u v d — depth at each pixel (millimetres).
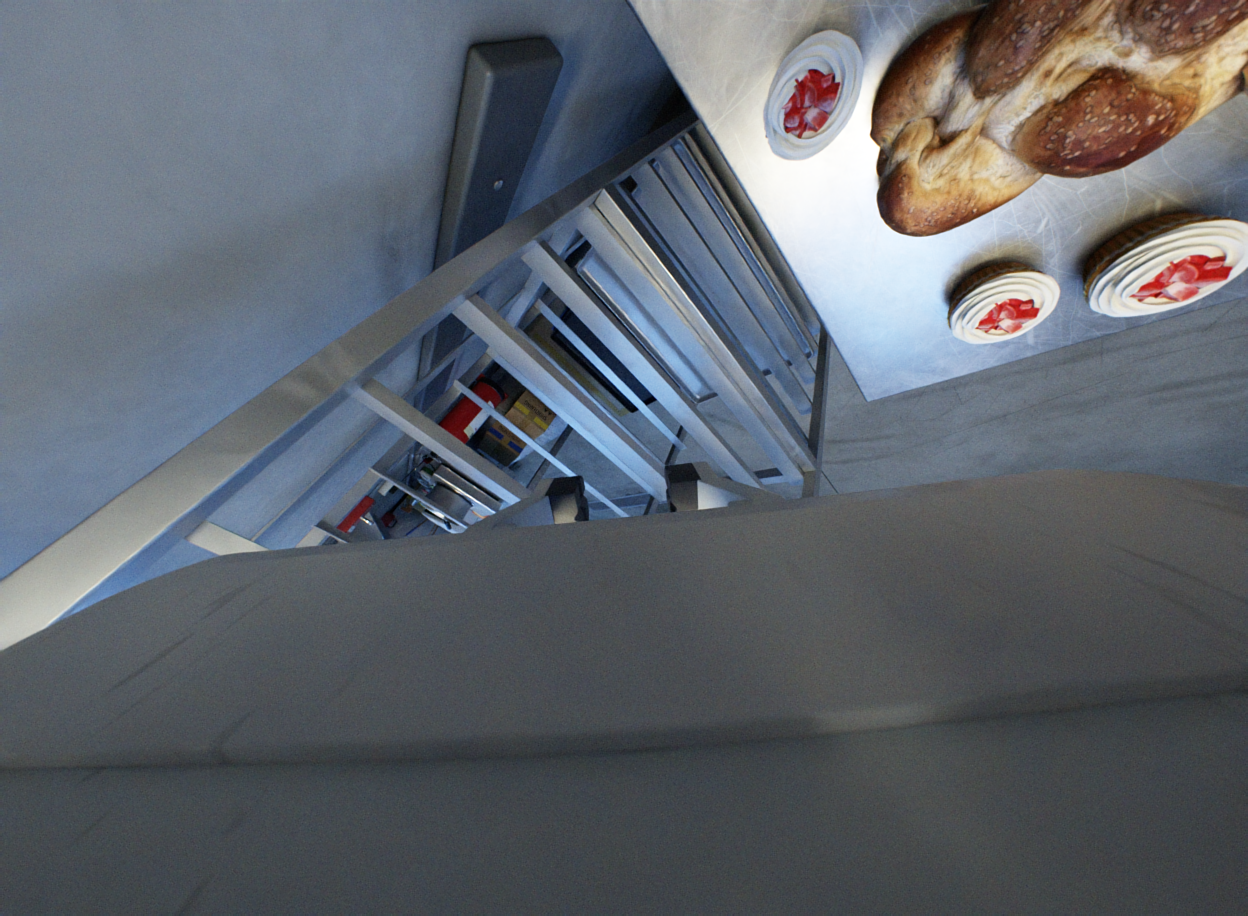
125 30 104
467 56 225
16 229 114
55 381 157
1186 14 130
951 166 209
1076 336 279
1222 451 942
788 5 207
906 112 202
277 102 155
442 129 260
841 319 354
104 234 136
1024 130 177
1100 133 159
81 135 112
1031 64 158
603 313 383
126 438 213
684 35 236
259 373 282
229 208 171
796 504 56
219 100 137
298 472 515
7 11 86
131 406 201
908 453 1449
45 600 118
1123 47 147
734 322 930
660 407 1927
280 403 174
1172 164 193
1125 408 965
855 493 57
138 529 136
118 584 136
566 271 359
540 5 247
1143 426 981
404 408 234
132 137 123
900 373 373
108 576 129
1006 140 187
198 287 186
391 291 376
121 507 134
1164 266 199
